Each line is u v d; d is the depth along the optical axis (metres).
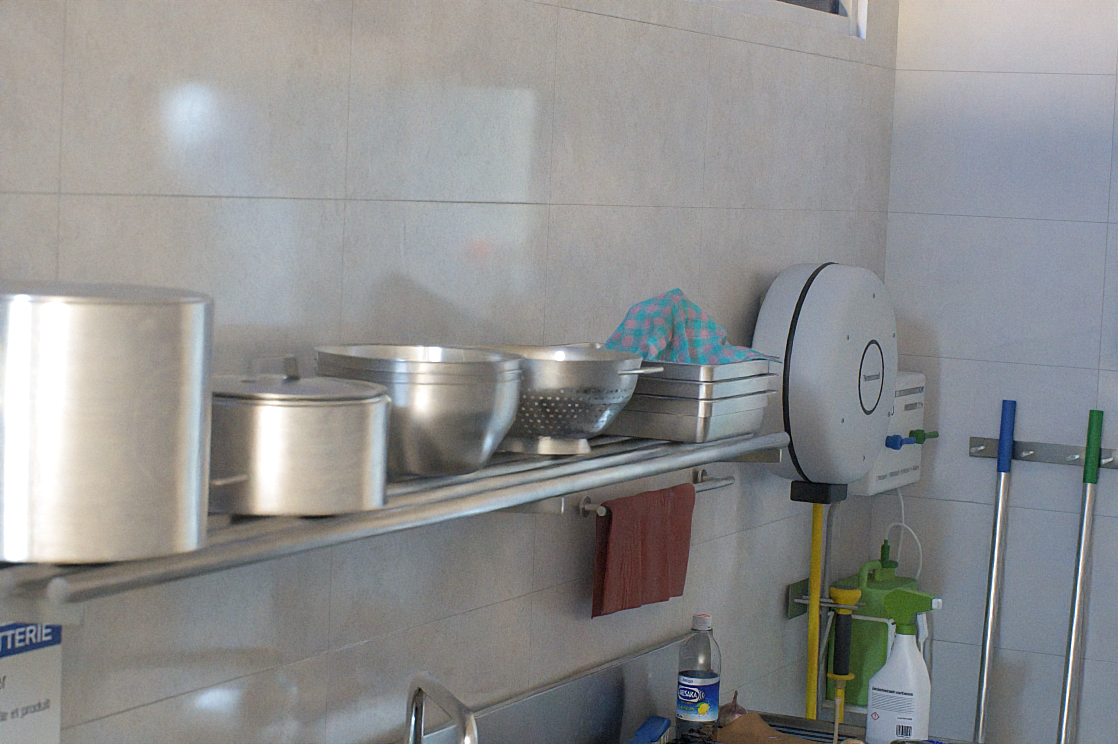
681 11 4.123
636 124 3.994
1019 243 5.048
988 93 5.061
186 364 2.274
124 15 2.739
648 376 3.459
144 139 2.790
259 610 3.083
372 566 3.330
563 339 3.810
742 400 3.530
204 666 2.981
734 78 4.355
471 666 3.614
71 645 2.738
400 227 3.330
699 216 4.258
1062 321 5.016
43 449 2.194
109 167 2.735
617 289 3.976
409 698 3.274
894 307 5.175
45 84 2.622
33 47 2.599
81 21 2.670
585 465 3.186
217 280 2.944
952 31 5.088
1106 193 4.962
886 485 4.900
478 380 2.898
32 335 2.185
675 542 4.099
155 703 2.893
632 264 4.021
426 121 3.372
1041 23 5.003
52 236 2.653
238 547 2.360
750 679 4.649
